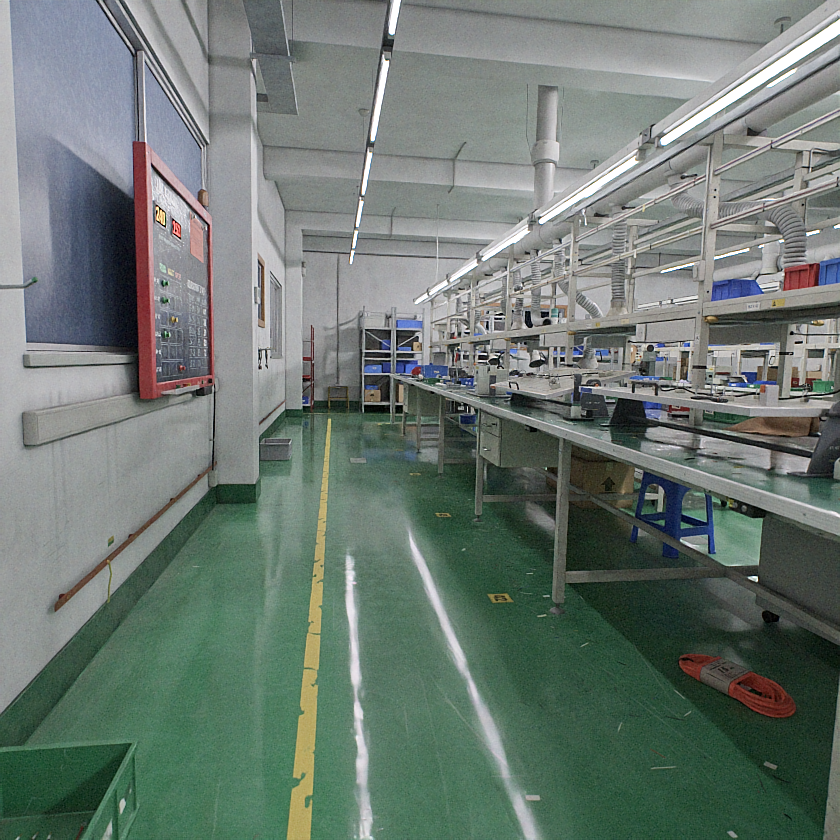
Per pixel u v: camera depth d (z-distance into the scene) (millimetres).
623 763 1559
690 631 2338
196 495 3602
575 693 1883
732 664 1980
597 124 5945
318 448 6753
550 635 2277
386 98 5457
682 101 5381
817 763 1576
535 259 4472
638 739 1660
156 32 2741
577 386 2576
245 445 4157
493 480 5180
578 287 12748
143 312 2316
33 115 1790
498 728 1695
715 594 2720
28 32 1758
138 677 1919
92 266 2233
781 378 2521
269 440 6277
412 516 3943
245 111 3922
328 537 3446
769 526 2387
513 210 9431
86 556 2001
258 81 5175
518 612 2478
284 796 1415
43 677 1684
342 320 12094
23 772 1314
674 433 2186
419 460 6110
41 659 1696
